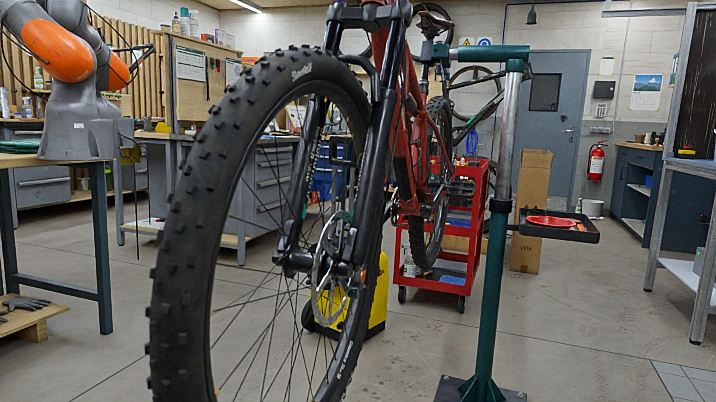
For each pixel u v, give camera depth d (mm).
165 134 3153
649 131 5379
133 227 3428
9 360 1857
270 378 1813
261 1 6460
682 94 2826
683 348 2233
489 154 6034
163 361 454
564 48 5544
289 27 6717
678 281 3263
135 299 2518
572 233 1325
